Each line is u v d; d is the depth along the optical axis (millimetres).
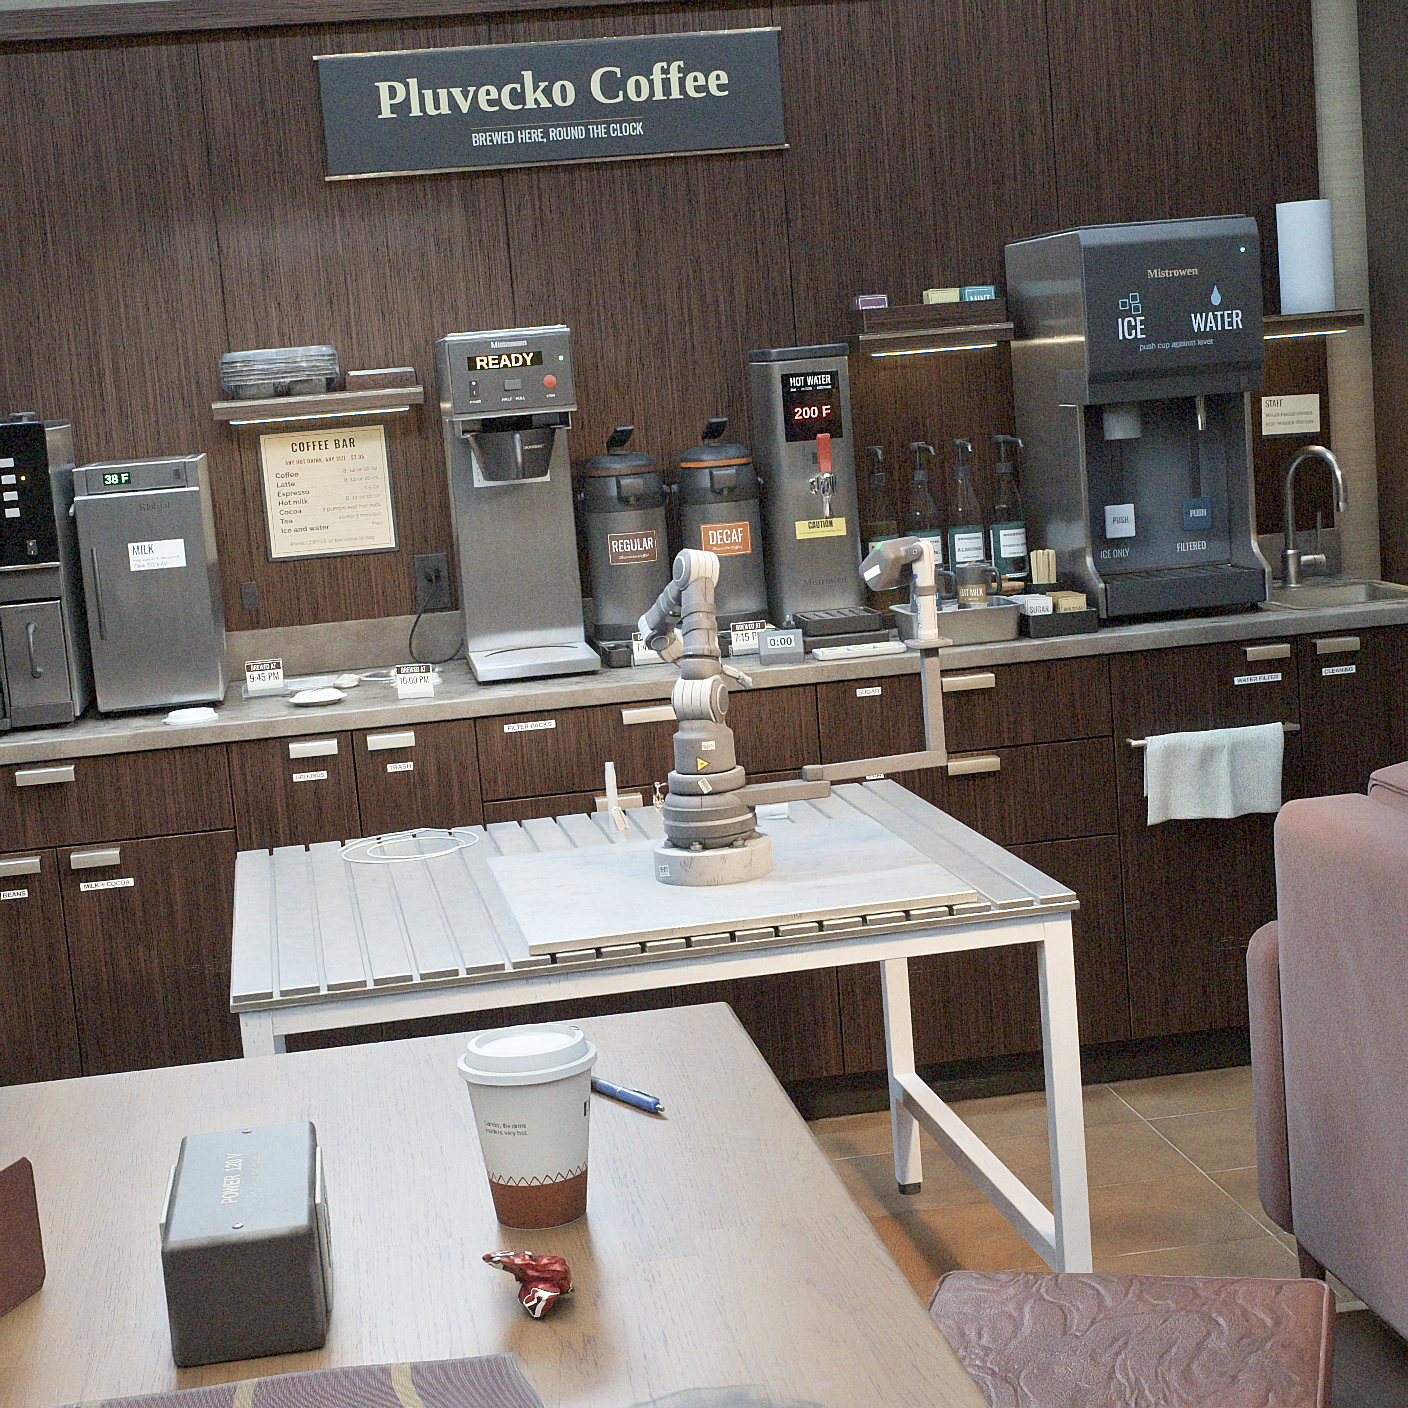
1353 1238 3338
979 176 5208
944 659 4647
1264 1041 3598
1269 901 4827
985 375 5264
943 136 5186
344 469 5076
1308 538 5395
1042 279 4939
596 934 3240
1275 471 5387
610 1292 1530
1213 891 4807
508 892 3544
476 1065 1640
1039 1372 2000
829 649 4671
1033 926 3335
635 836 3970
